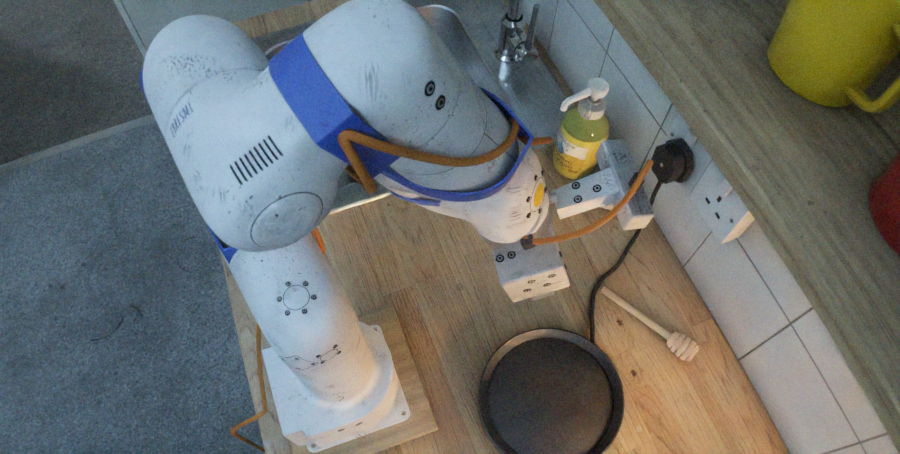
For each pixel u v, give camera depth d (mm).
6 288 1754
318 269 483
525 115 935
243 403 1596
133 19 1619
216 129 289
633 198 527
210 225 299
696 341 751
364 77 274
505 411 691
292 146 280
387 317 751
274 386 630
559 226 836
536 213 507
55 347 1661
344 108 271
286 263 474
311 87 273
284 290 462
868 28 300
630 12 404
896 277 301
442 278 794
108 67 2247
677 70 376
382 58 274
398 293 783
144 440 1535
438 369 732
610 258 811
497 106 420
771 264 620
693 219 744
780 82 374
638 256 813
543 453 666
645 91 757
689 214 749
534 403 696
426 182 382
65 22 2399
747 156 342
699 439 687
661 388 720
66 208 1909
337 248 816
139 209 1909
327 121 272
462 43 1070
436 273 798
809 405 616
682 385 722
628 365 735
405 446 685
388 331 742
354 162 289
